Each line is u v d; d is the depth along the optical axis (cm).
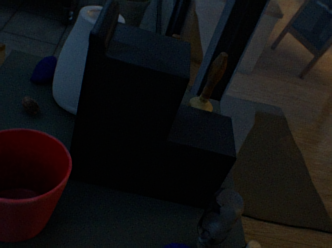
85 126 47.2
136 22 231.3
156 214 53.3
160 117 45.7
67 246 45.8
